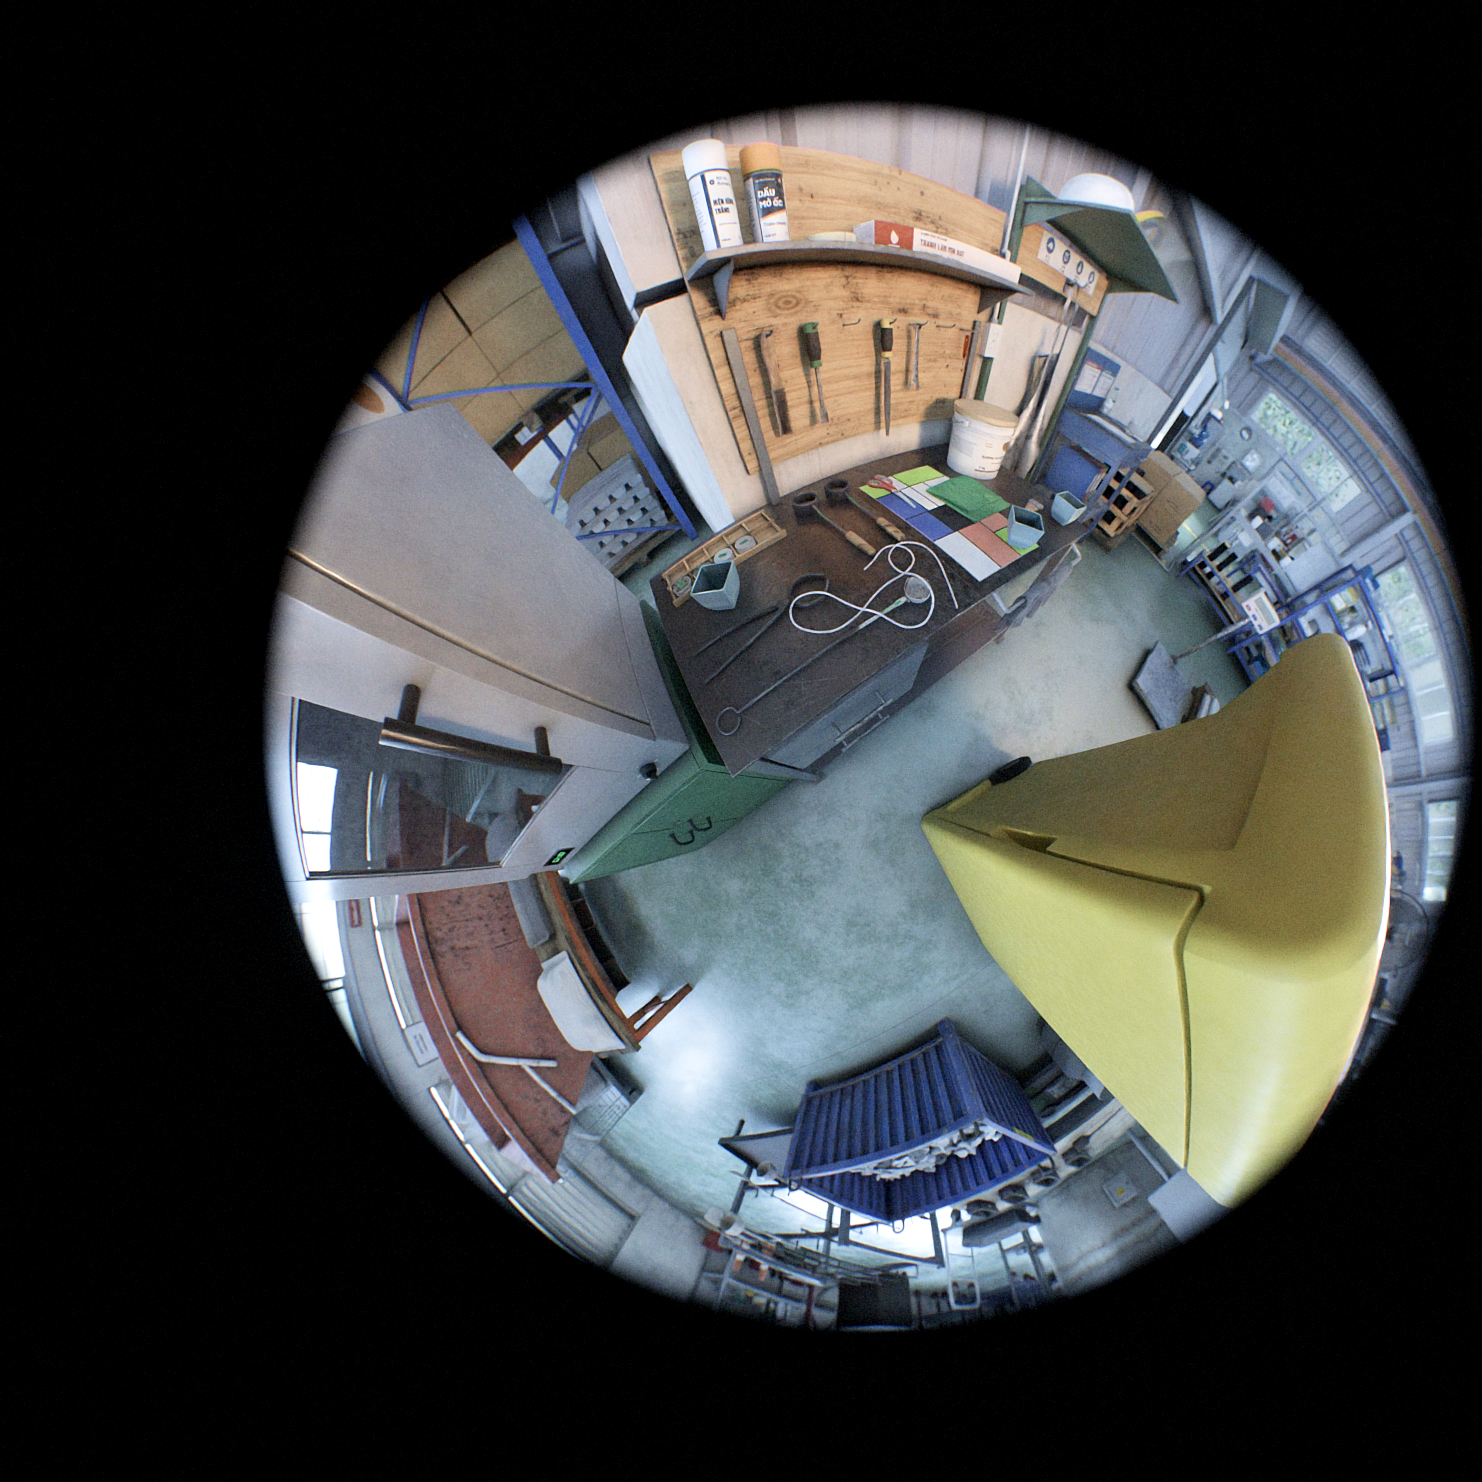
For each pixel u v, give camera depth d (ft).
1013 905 1.417
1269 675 0.657
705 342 0.669
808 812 4.062
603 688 1.039
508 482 0.470
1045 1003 1.455
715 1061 2.604
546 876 2.097
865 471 2.366
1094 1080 1.234
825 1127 1.526
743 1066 2.628
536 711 0.597
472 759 0.319
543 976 1.304
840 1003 3.193
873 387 1.567
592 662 1.024
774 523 2.057
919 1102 1.657
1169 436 5.836
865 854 3.899
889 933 3.560
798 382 1.266
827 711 1.856
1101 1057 0.658
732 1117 2.026
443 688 0.240
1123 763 1.628
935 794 4.124
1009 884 1.353
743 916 3.596
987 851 1.642
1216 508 9.293
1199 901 0.346
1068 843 1.102
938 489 2.207
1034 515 1.842
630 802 1.630
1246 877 0.252
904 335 1.126
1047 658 4.727
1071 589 5.220
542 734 0.640
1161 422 3.729
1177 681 4.263
